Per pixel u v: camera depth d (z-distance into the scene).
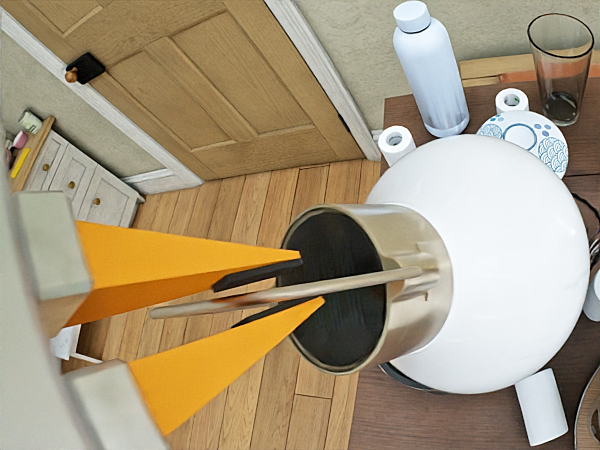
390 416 0.438
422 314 0.133
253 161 1.713
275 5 0.957
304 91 1.274
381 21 0.968
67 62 1.222
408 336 0.132
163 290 0.081
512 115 0.436
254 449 1.248
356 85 1.212
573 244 0.148
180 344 1.587
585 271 0.152
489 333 0.150
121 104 1.442
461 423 0.398
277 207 1.668
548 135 0.401
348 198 1.531
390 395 0.450
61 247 0.055
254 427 1.287
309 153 1.599
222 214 1.794
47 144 1.549
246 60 1.189
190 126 1.553
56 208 0.057
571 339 0.378
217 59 1.197
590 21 0.768
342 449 1.129
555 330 0.149
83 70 1.226
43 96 1.417
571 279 0.146
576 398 0.346
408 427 0.423
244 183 1.816
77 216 1.703
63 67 1.237
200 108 1.440
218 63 1.213
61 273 0.053
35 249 0.051
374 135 1.411
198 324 1.590
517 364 0.156
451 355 0.158
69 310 0.059
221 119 1.472
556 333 0.150
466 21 0.905
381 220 0.137
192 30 1.089
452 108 0.511
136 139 1.631
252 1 0.963
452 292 0.143
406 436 0.419
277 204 1.675
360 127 1.371
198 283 0.090
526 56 0.913
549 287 0.144
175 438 1.397
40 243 0.052
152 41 1.125
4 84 1.340
